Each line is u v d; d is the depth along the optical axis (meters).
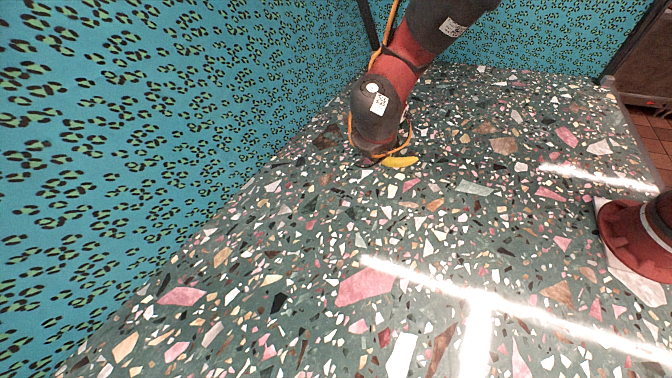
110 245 0.369
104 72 0.329
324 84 0.774
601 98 0.795
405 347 0.351
